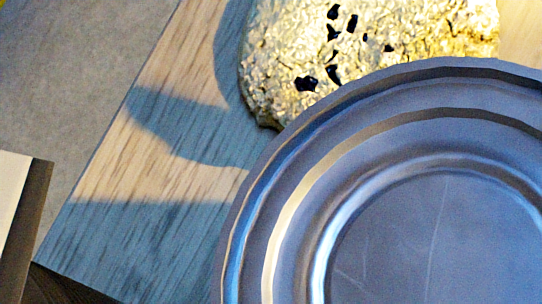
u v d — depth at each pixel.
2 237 0.072
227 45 0.440
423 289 0.266
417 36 0.397
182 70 0.443
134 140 0.441
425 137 0.278
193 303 0.411
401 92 0.279
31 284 0.282
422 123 0.279
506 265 0.261
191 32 0.447
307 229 0.281
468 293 0.262
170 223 0.425
